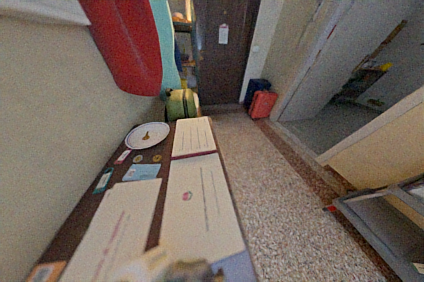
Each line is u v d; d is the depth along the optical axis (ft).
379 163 2.479
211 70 5.855
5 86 0.436
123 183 0.729
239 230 0.569
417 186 1.416
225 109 7.140
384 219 2.156
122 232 0.538
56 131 0.594
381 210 2.288
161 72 1.347
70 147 0.653
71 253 0.480
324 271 1.901
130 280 0.292
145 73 1.182
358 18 3.046
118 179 0.769
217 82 6.430
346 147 3.033
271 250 2.105
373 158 2.566
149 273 0.318
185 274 0.384
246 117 6.380
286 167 3.682
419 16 5.664
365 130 2.629
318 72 4.170
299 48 4.058
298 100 5.111
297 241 2.218
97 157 0.821
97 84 0.889
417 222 2.045
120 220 0.575
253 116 6.019
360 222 2.140
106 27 0.770
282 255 2.054
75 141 0.684
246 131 5.262
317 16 3.339
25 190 0.461
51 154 0.563
